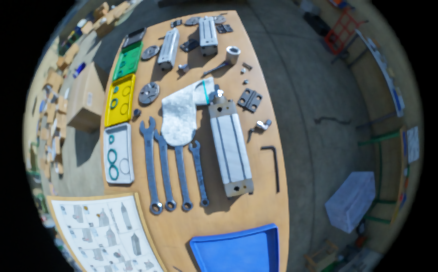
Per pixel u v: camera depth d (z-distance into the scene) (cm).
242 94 38.5
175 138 35.6
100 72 109.8
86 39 188.0
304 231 108.5
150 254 28.0
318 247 101.9
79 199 16.3
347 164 120.2
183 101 36.0
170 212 33.5
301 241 106.1
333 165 120.6
